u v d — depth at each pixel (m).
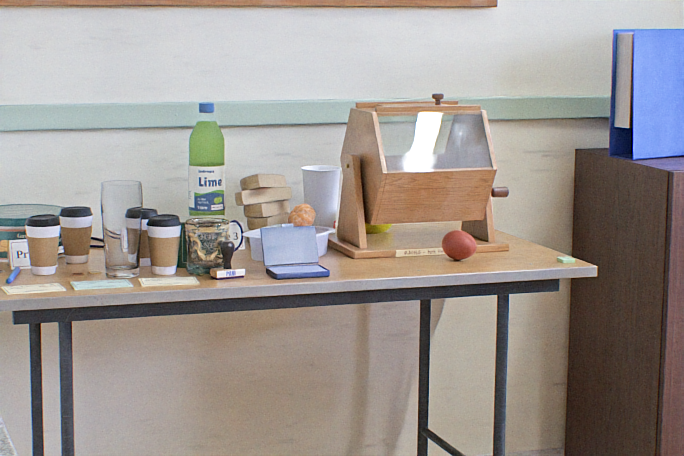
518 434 3.767
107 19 3.291
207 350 3.476
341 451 3.621
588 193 3.616
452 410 3.698
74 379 3.387
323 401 3.587
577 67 3.668
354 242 3.151
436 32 3.539
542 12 3.617
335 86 3.480
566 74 3.662
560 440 3.808
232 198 3.441
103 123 3.304
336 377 3.588
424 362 3.504
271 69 3.426
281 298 2.891
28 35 3.243
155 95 3.350
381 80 3.513
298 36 3.434
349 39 3.474
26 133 3.273
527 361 3.744
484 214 3.227
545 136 3.668
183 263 2.985
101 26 3.290
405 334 3.628
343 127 3.501
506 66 3.608
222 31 3.377
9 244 2.960
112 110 3.307
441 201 3.145
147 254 2.990
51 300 2.705
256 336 3.509
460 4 3.522
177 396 3.470
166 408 3.466
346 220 3.192
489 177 3.140
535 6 3.609
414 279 2.924
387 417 3.646
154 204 3.386
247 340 3.503
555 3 3.625
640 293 3.405
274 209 3.270
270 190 3.268
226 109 3.388
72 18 3.267
